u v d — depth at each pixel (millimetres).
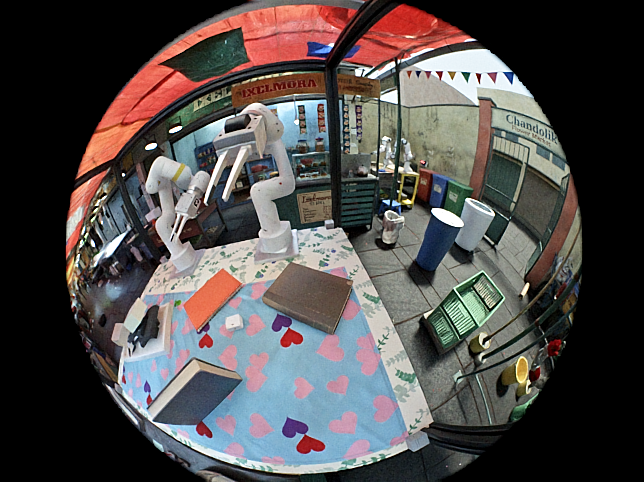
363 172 1775
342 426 171
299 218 2005
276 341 343
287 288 426
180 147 2003
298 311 367
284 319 395
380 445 115
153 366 181
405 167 2485
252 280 514
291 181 503
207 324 364
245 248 671
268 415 187
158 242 1661
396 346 310
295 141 3338
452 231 1154
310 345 335
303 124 1260
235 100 882
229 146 180
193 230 1763
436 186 2694
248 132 168
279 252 596
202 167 3042
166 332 286
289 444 130
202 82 687
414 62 553
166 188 417
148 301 389
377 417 177
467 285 887
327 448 125
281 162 483
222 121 2449
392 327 353
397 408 185
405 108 2869
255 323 383
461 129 1692
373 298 433
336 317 349
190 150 2417
